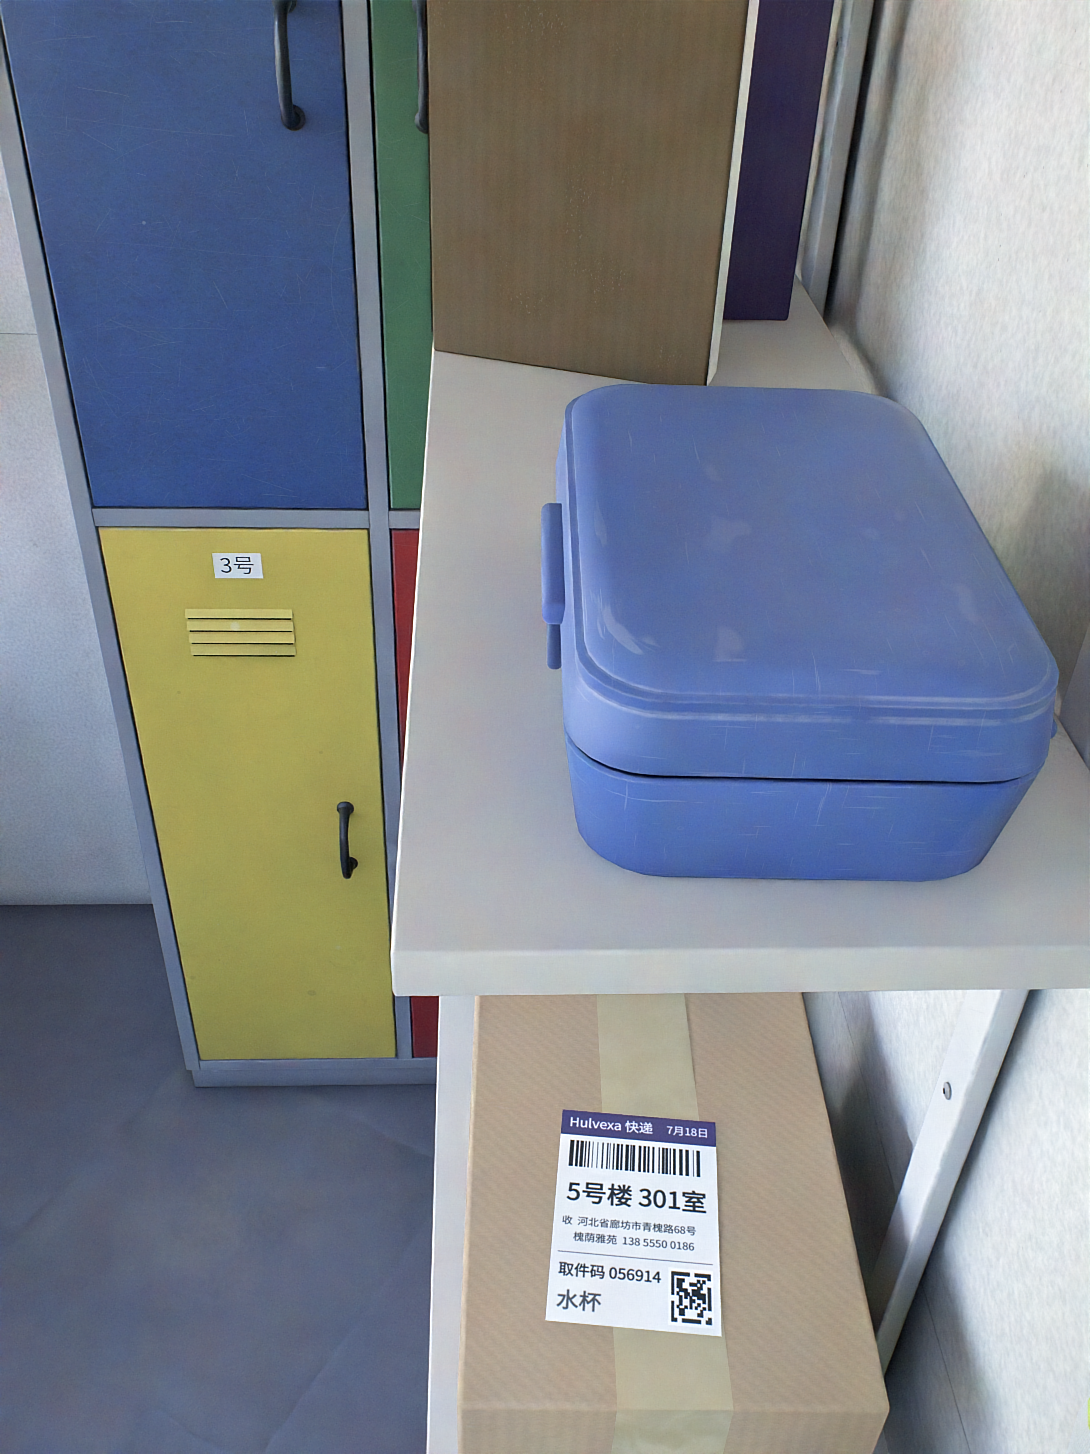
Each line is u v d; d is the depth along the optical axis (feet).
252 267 3.929
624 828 1.222
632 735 1.147
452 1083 2.670
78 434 4.236
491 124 2.072
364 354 4.105
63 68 3.584
